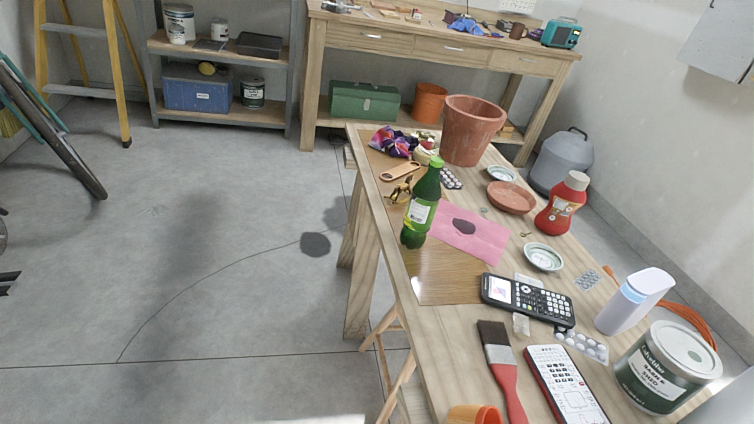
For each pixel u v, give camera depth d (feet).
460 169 4.114
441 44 7.750
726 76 6.002
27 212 5.722
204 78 8.125
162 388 4.086
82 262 5.188
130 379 4.098
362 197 4.216
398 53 7.713
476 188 3.848
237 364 4.451
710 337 6.131
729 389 1.817
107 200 6.249
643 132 7.815
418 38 7.600
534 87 10.788
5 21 6.440
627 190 8.123
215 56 7.665
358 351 4.883
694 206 6.793
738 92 6.193
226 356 4.505
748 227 5.989
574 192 3.112
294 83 9.566
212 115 8.440
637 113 7.964
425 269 2.760
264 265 5.748
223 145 8.273
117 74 7.125
